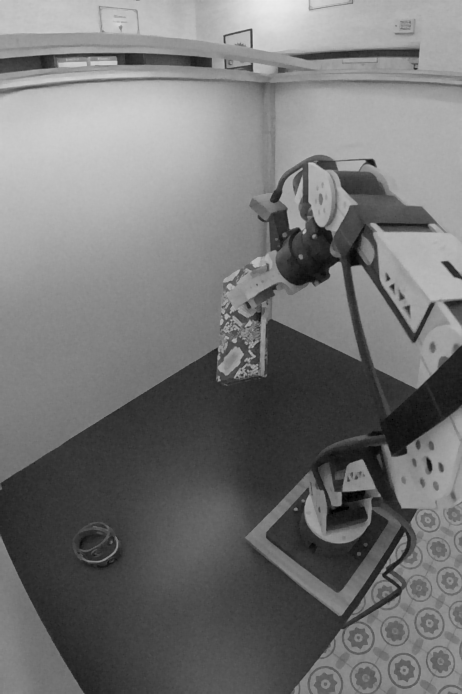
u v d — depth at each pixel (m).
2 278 0.445
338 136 0.601
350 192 0.276
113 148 0.484
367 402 0.720
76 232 0.505
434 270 0.186
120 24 2.486
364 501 0.410
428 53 1.856
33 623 0.342
